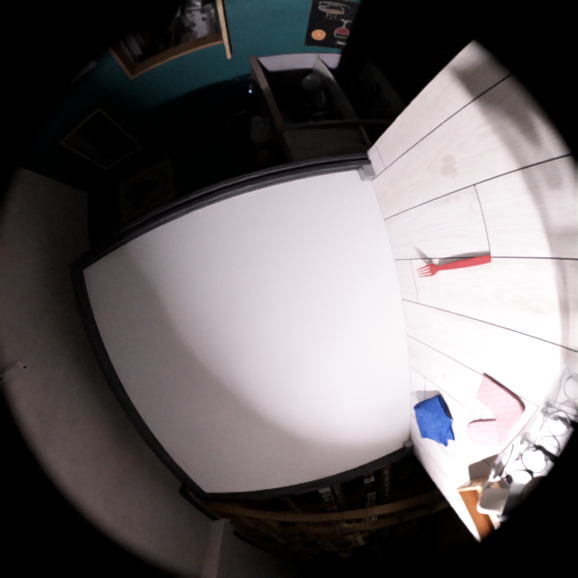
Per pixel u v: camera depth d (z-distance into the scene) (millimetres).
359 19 337
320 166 469
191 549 604
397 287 571
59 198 720
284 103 1089
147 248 486
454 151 221
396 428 650
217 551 710
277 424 590
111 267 477
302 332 558
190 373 542
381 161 436
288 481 639
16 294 379
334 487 1159
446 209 302
